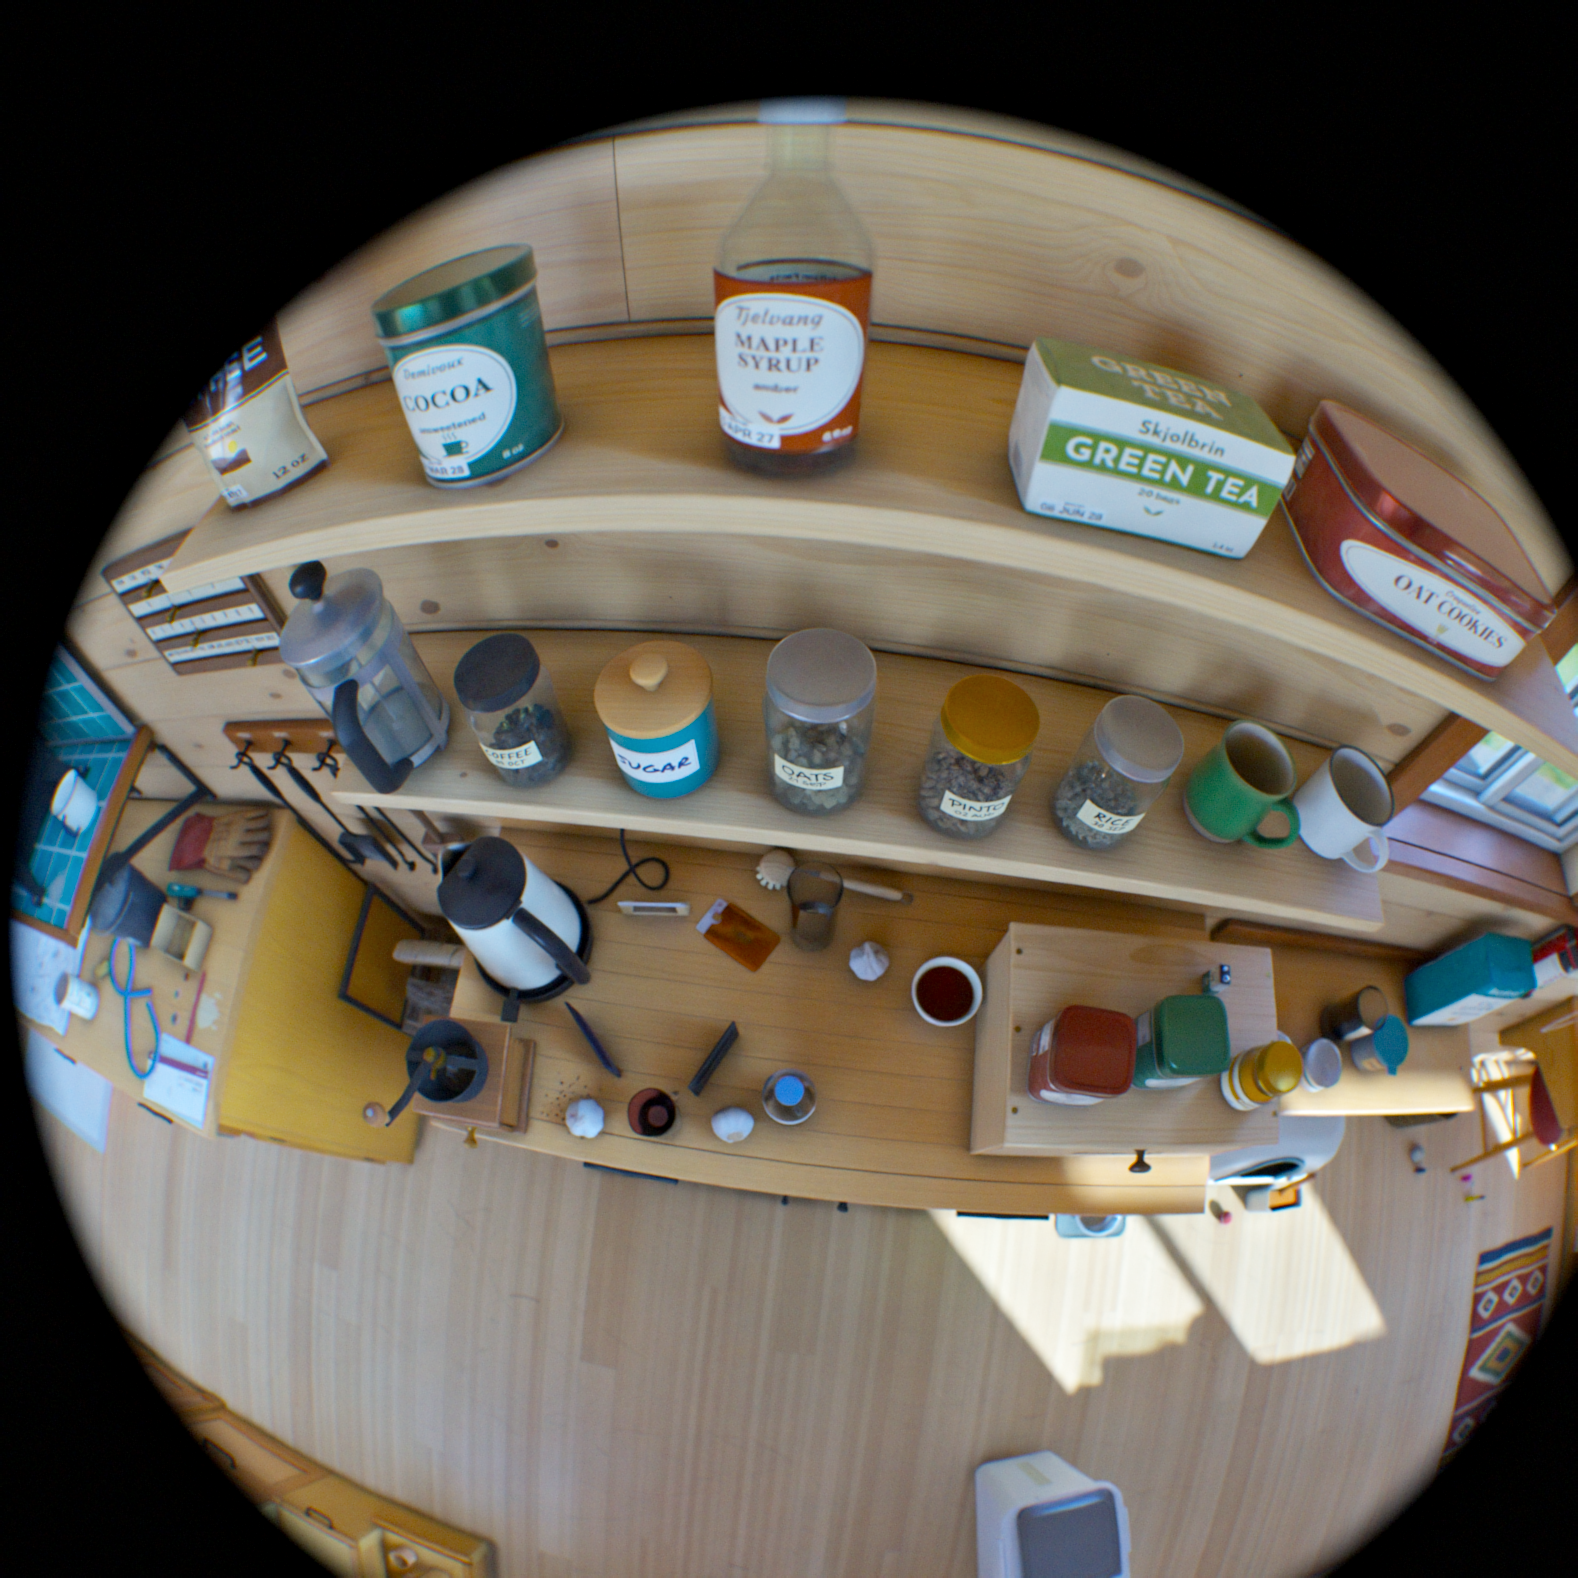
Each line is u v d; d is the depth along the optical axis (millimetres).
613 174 241
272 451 282
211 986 983
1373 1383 1527
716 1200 1747
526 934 820
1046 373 243
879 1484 1483
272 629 635
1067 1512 1096
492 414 271
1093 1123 780
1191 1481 1458
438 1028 829
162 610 570
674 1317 1632
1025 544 305
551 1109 941
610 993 1003
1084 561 308
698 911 1051
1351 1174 1795
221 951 1008
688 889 1062
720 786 621
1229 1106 789
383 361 356
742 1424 1536
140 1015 946
